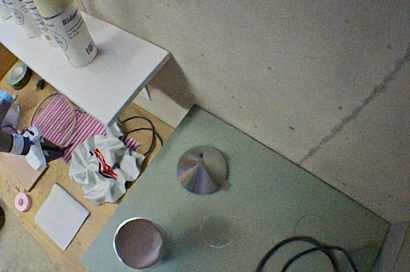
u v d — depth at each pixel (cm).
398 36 20.3
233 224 53.1
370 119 32.7
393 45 21.6
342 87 31.8
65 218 77.9
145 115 93.0
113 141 84.4
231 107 55.3
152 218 53.6
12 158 84.5
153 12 42.7
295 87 38.0
